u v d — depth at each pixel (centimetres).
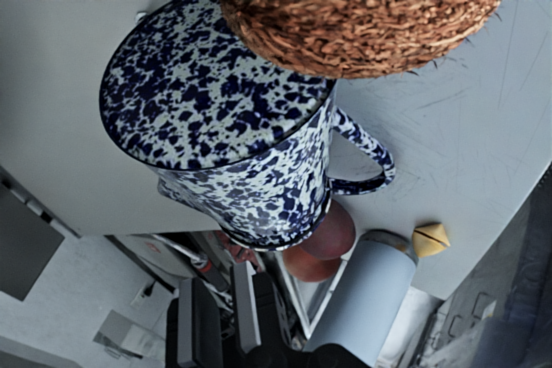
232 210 26.8
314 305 232.5
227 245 97.1
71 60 35.2
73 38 33.0
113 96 23.5
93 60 35.4
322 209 37.2
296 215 31.4
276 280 140.2
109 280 128.3
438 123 28.9
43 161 49.4
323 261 50.7
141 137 21.6
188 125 21.3
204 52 23.6
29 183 54.1
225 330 166.5
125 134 21.9
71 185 54.6
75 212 61.6
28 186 54.9
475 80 23.9
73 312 116.1
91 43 33.7
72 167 50.7
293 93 21.0
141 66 24.2
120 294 136.2
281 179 24.0
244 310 12.8
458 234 39.7
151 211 60.9
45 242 64.3
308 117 20.4
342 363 10.2
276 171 22.7
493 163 29.0
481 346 122.7
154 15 26.7
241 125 20.7
